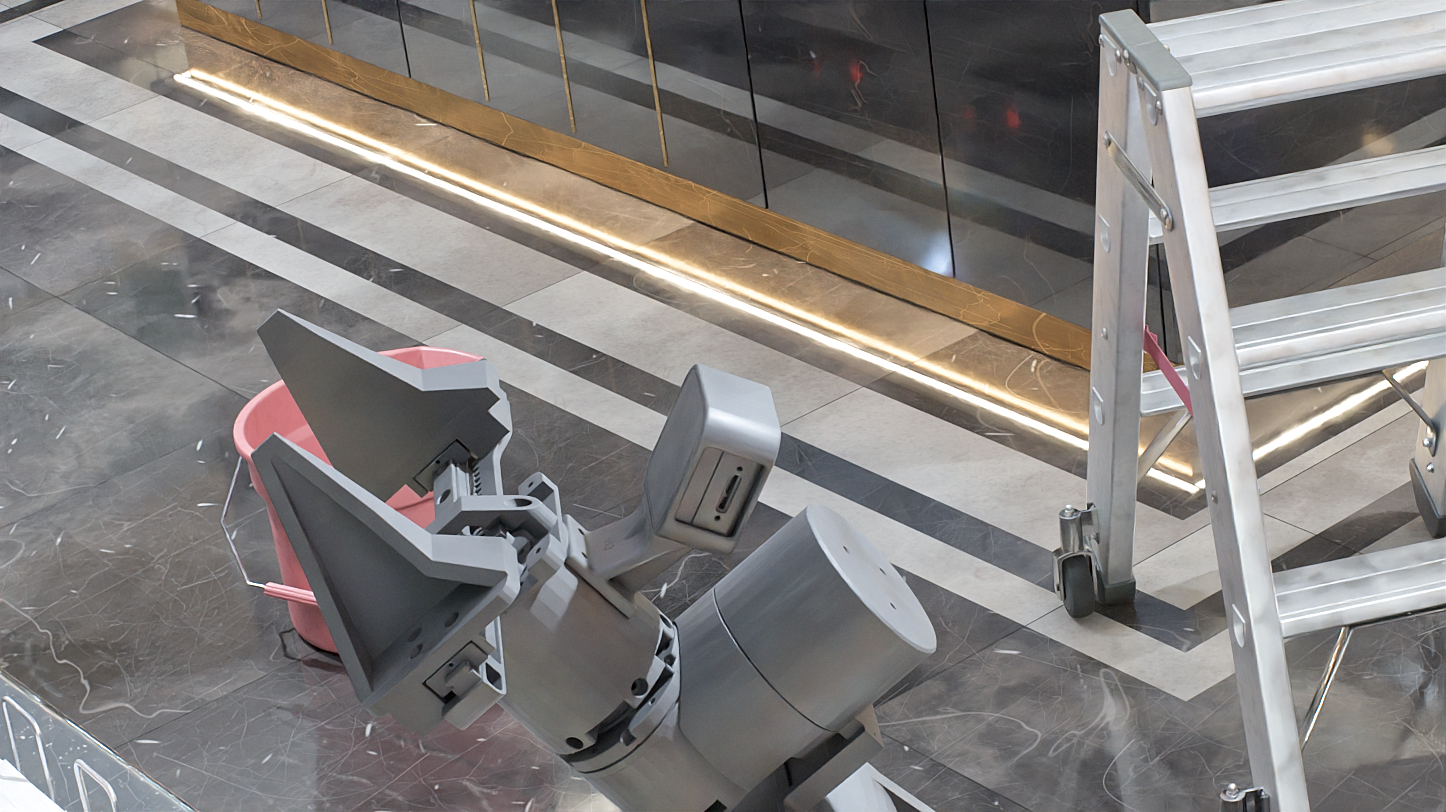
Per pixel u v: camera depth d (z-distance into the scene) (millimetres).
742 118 4649
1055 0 4038
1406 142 4271
